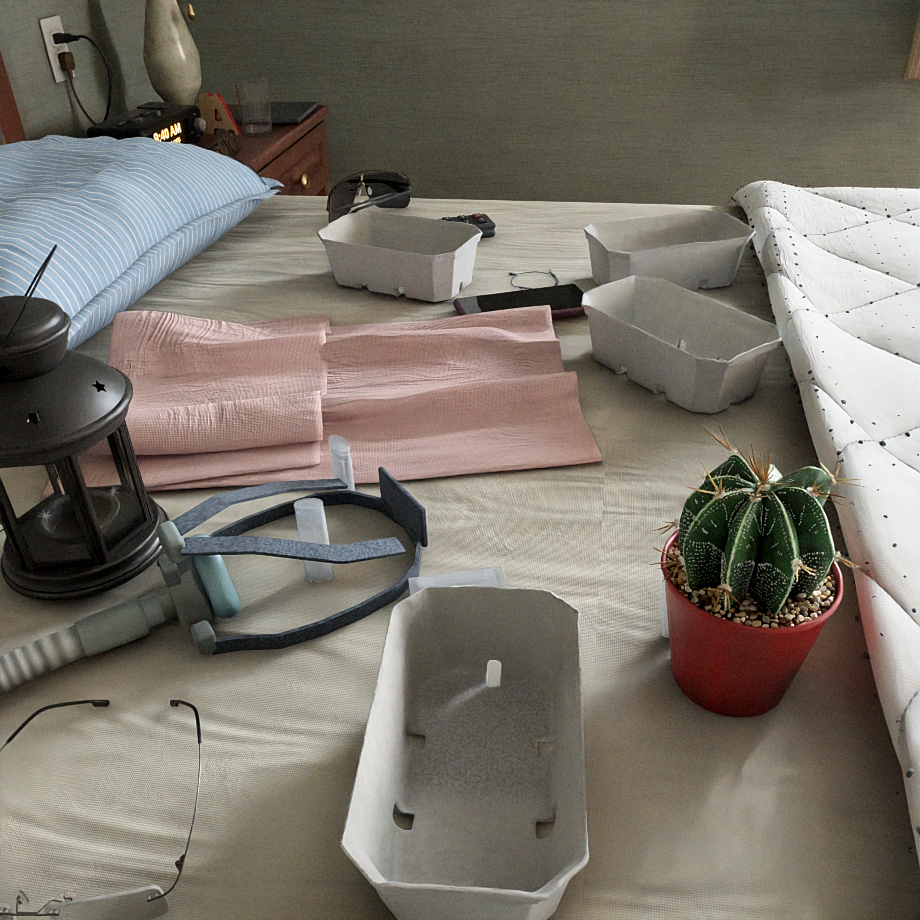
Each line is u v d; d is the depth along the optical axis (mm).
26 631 589
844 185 2104
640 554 639
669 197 2188
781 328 839
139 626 564
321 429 759
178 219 1066
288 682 546
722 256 1006
